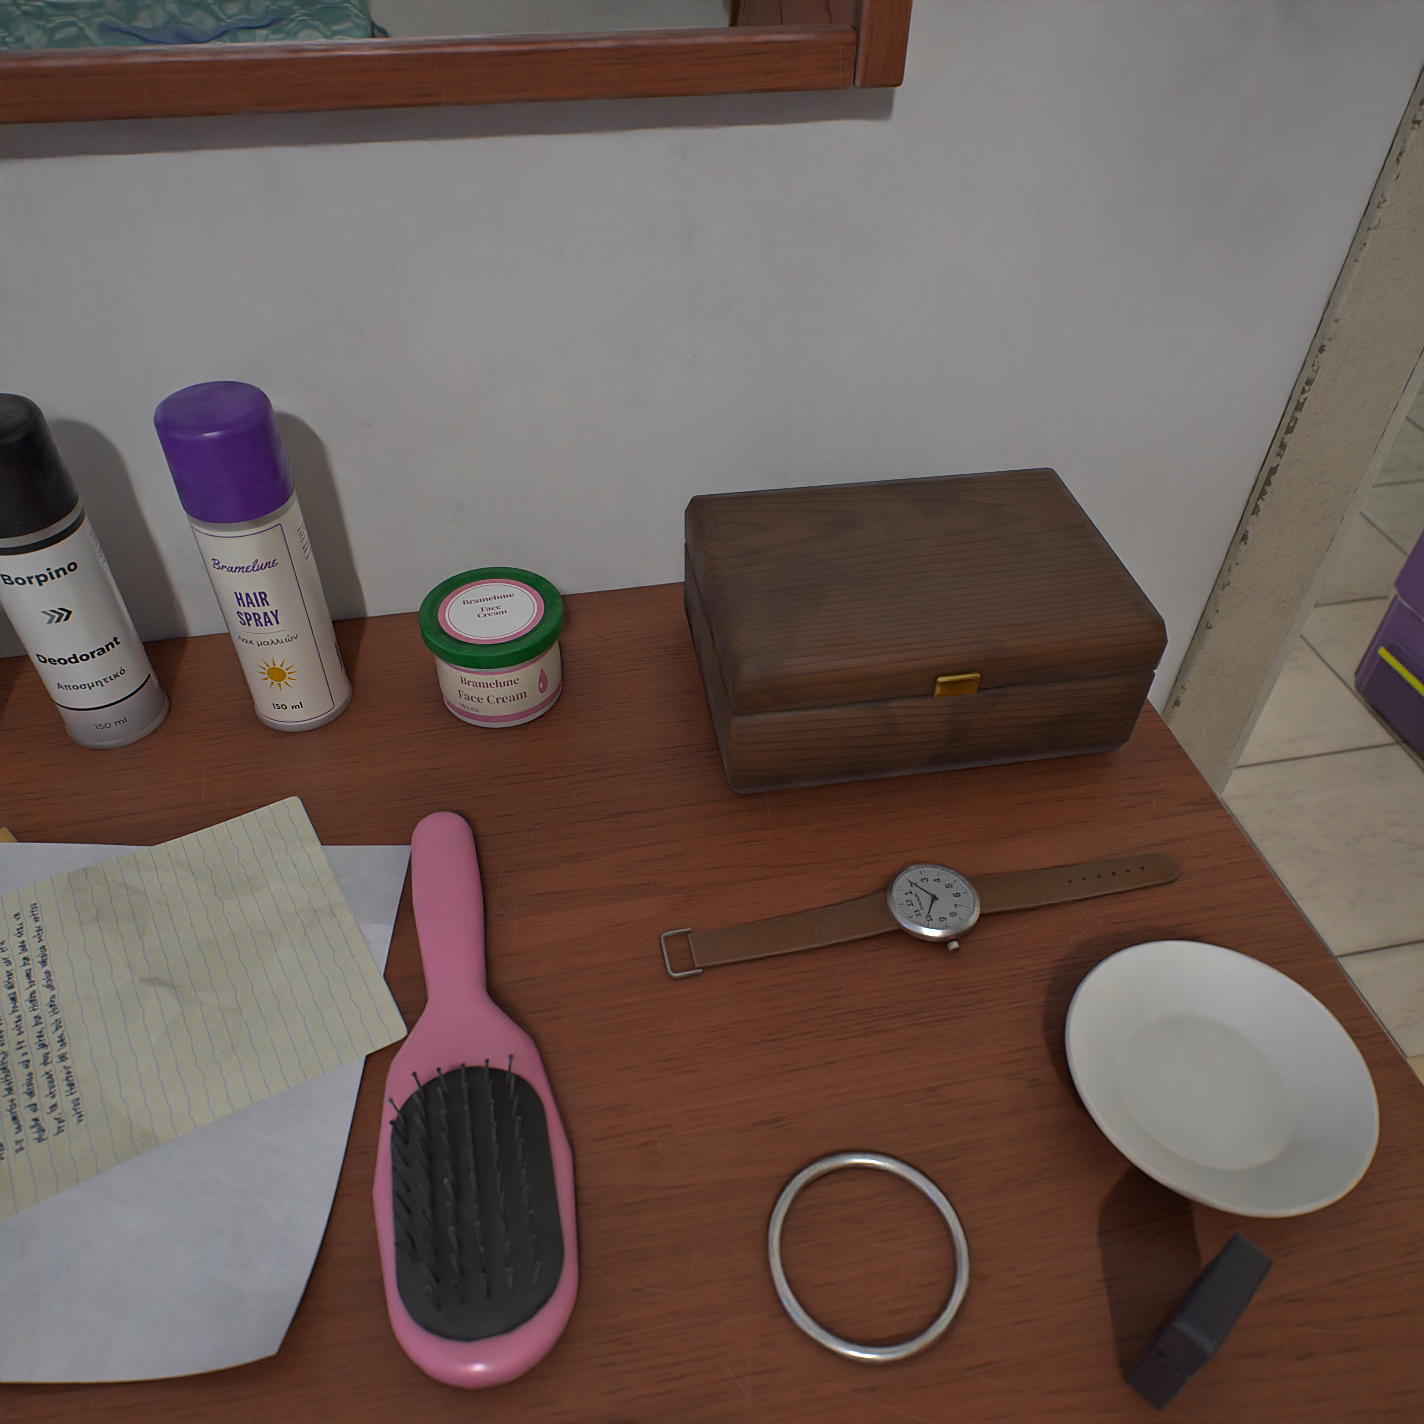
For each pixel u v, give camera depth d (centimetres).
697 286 54.3
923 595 51.0
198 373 52.2
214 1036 43.2
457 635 53.6
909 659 48.8
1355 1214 39.6
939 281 56.7
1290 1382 35.7
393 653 60.4
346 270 50.5
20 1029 43.2
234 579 49.6
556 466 59.3
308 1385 35.2
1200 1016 44.3
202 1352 35.3
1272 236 58.8
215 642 60.8
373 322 52.3
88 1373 35.1
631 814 52.5
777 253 54.0
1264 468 68.9
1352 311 61.5
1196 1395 35.4
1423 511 229.2
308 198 48.1
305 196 48.1
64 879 48.5
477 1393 35.1
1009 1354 36.2
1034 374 61.5
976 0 48.2
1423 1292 37.7
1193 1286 34.3
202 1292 36.9
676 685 59.0
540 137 48.4
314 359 52.9
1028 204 54.9
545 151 48.8
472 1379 34.2
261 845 50.6
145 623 60.7
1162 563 73.3
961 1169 40.5
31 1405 34.6
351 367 53.5
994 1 48.4
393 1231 37.0
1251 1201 37.7
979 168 53.2
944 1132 41.5
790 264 54.5
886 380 59.9
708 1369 35.7
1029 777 54.6
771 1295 37.3
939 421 62.3
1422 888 159.1
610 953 46.9
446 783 53.7
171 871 49.3
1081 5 49.2
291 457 56.0
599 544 63.3
